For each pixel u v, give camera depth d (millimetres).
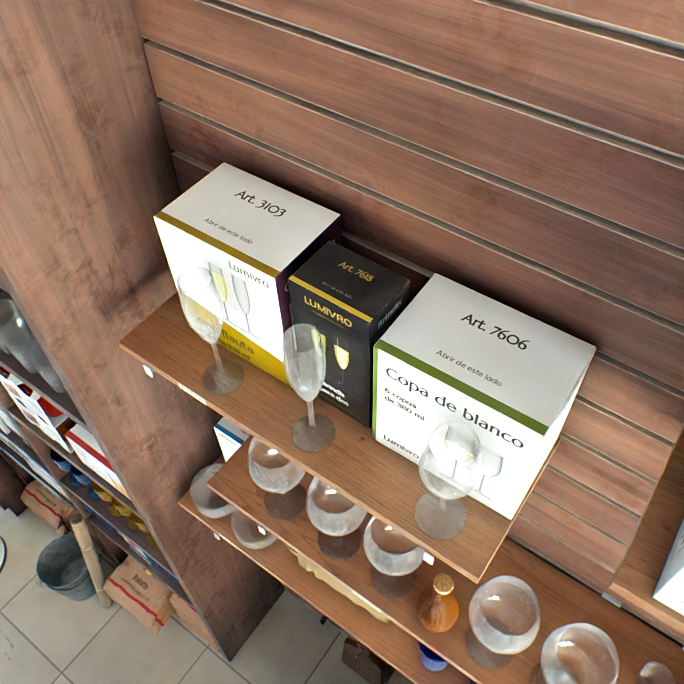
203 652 2638
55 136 925
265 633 2680
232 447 1497
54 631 2694
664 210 649
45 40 851
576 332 824
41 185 942
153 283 1233
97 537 2775
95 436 1331
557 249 758
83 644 2661
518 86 657
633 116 608
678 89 570
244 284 908
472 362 792
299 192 976
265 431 991
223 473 1368
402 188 844
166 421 1476
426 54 697
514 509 871
